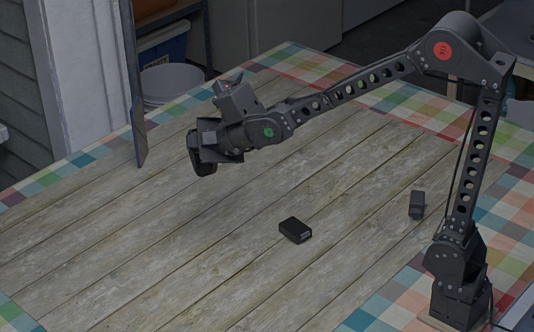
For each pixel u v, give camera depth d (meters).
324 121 2.077
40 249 1.674
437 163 1.897
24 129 2.356
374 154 1.939
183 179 1.878
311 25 4.069
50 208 1.797
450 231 1.353
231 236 1.693
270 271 1.596
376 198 1.788
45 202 1.817
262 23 3.769
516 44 2.926
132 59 2.293
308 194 1.811
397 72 1.256
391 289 1.541
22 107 2.318
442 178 1.844
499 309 1.478
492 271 1.570
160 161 1.946
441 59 1.171
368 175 1.865
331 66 2.345
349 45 4.385
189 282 1.575
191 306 1.518
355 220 1.724
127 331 1.464
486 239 1.655
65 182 1.883
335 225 1.712
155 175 1.896
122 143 2.026
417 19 4.663
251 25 3.764
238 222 1.733
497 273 1.564
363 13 4.506
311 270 1.594
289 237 1.672
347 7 4.364
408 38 4.443
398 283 1.554
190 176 1.887
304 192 1.818
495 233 1.670
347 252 1.636
